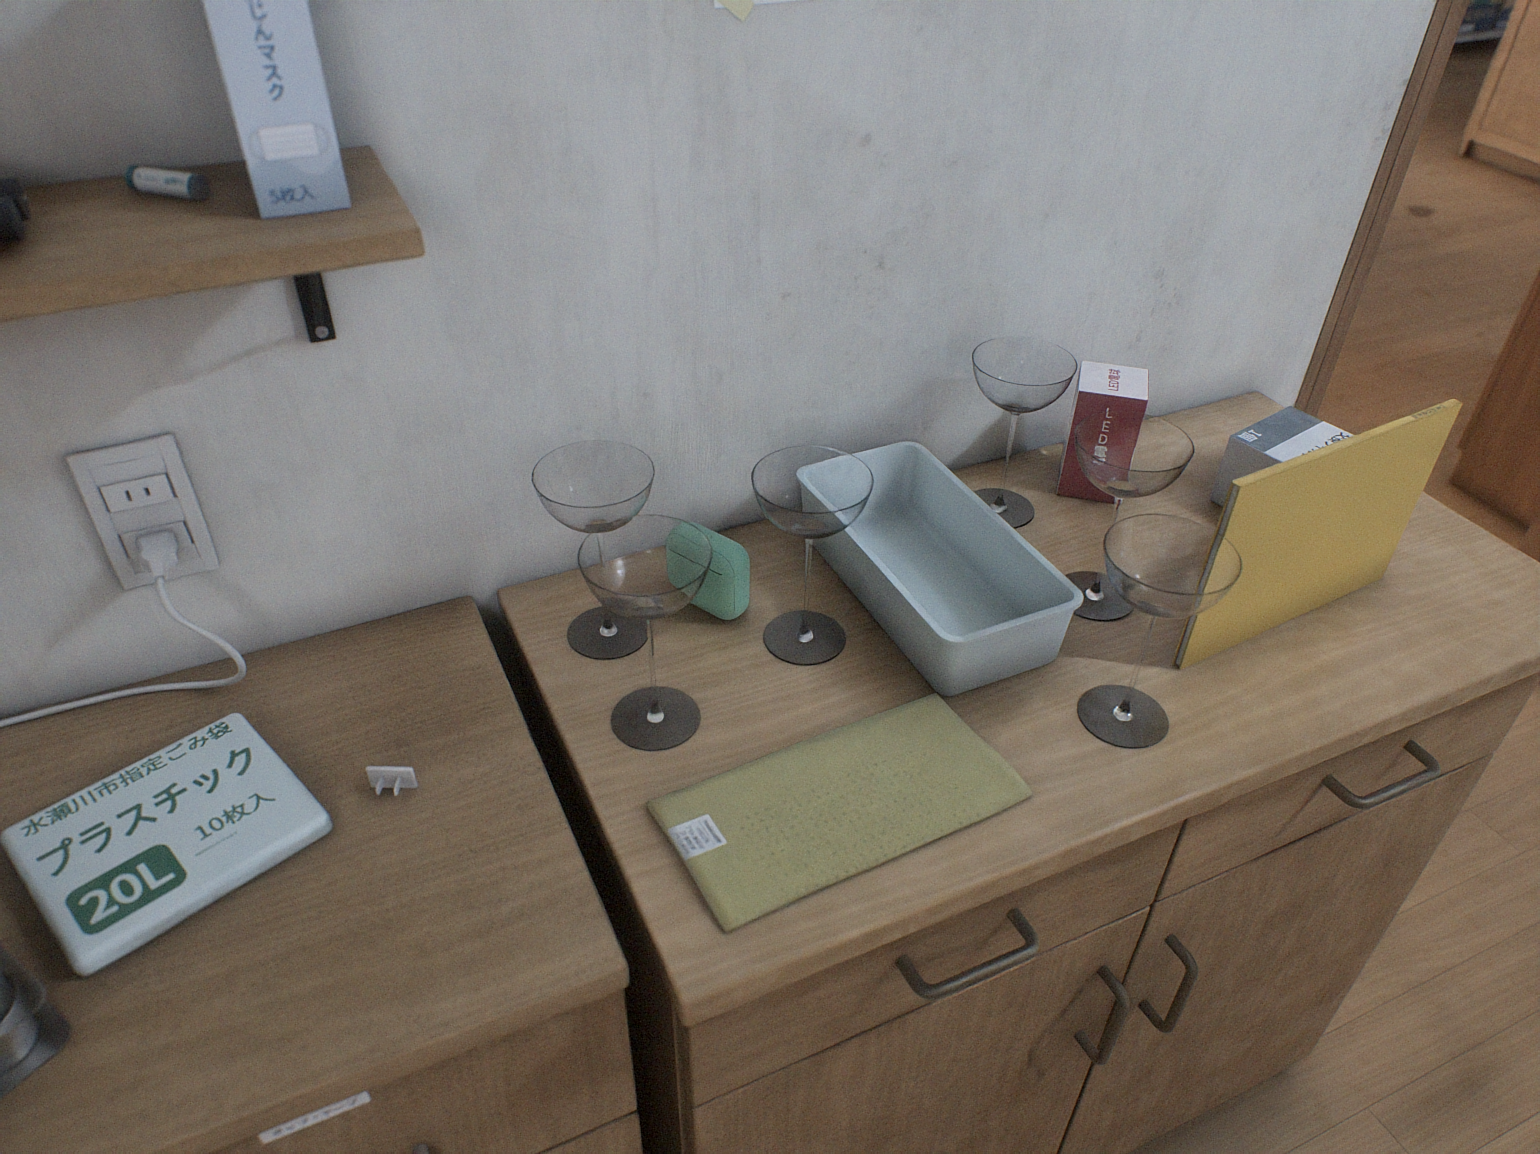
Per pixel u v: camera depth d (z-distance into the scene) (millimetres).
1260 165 1187
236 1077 699
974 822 861
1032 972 1026
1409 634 1039
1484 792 2086
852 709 955
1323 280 1337
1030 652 972
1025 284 1144
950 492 1104
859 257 1040
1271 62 1113
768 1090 936
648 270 956
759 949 773
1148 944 1106
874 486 1157
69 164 736
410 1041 718
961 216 1062
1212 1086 1484
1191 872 1049
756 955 769
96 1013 731
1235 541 918
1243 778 904
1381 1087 1643
